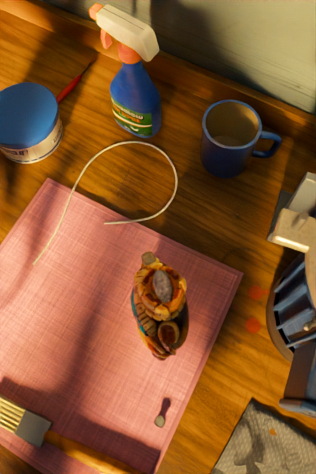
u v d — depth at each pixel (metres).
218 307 0.523
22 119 0.624
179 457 0.426
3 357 0.484
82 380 0.471
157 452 0.425
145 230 0.586
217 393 0.466
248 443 0.429
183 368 0.480
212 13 0.595
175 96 0.731
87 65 0.773
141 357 0.487
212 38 0.632
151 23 0.679
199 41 0.652
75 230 0.585
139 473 0.406
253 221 0.597
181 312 0.398
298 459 0.420
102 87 0.743
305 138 0.660
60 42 0.808
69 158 0.659
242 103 0.605
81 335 0.502
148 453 0.425
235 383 0.472
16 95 0.651
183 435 0.439
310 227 0.327
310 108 0.630
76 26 0.766
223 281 0.543
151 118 0.635
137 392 0.463
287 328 0.443
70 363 0.482
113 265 0.556
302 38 0.543
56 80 0.753
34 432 0.425
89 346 0.494
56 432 0.436
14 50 0.797
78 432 0.437
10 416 0.440
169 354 0.442
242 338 0.504
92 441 0.431
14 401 0.454
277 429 0.440
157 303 0.344
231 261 0.563
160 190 0.627
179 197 0.621
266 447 0.427
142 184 0.633
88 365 0.481
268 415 0.448
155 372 0.477
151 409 0.452
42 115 0.628
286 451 0.426
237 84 0.670
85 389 0.465
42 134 0.610
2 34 0.824
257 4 0.541
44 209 0.604
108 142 0.677
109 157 0.661
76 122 0.699
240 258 0.566
